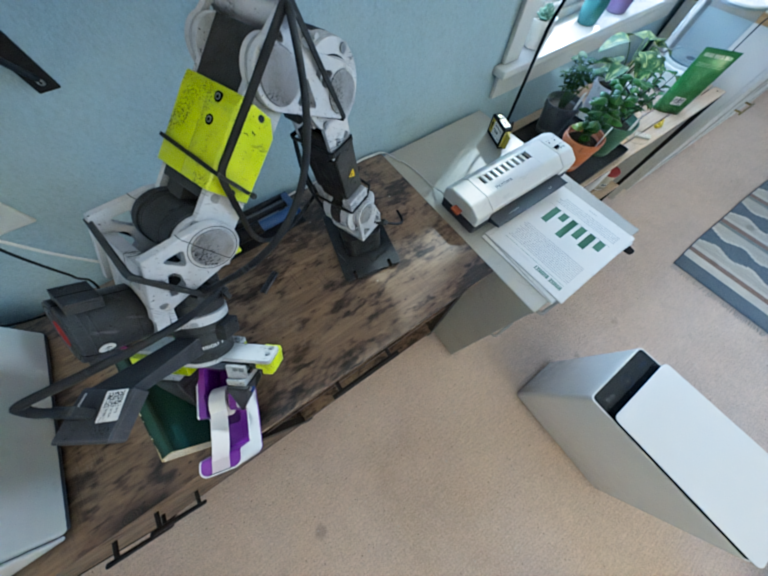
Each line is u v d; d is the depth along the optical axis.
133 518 0.365
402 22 0.480
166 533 0.918
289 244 0.557
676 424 0.648
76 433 0.162
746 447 0.627
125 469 0.389
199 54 0.187
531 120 0.912
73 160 0.369
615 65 0.747
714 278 1.325
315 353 0.460
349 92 0.247
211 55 0.185
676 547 0.897
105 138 0.371
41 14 0.270
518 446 1.025
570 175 0.796
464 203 0.541
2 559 0.292
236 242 0.231
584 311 1.259
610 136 0.757
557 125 0.819
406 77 0.574
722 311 1.256
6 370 0.388
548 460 1.005
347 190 0.353
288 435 1.044
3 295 0.450
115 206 0.200
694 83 0.838
